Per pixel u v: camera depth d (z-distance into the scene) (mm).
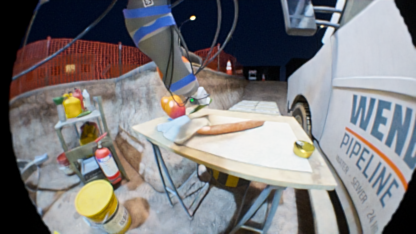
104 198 326
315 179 148
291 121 502
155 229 432
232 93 3579
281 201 650
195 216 593
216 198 770
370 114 165
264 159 242
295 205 571
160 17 188
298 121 1177
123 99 1763
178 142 337
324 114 538
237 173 217
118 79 1786
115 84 1911
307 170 175
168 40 239
